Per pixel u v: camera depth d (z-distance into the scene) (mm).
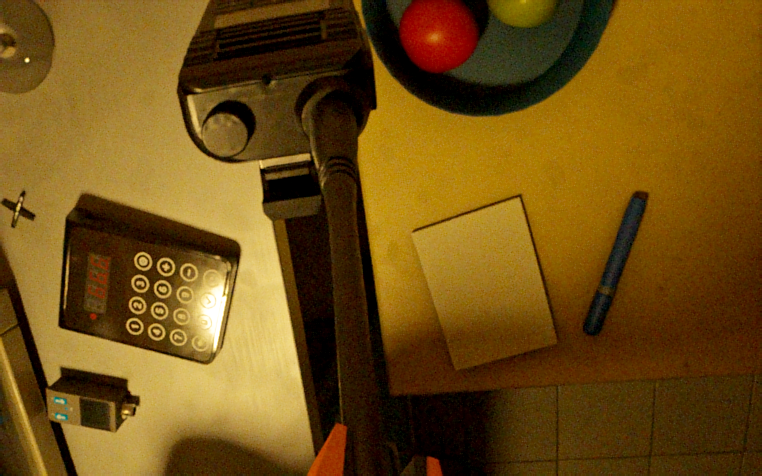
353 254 132
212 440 652
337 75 181
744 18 494
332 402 811
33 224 583
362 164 641
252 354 597
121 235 537
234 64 186
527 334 674
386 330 720
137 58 493
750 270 595
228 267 539
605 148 579
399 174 637
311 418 619
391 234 668
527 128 588
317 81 182
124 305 569
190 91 188
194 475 678
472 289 667
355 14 205
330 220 144
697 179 570
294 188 215
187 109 190
